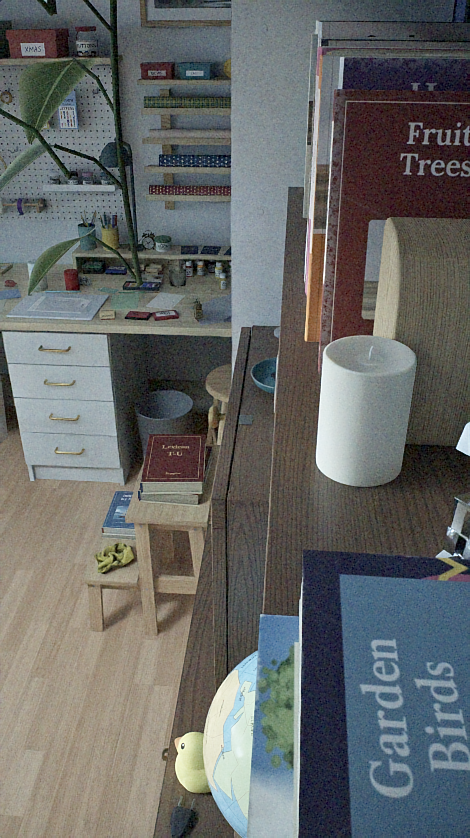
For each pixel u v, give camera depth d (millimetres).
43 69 232
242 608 926
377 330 506
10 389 3486
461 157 492
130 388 2993
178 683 2095
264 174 1158
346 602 264
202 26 2602
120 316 2601
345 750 212
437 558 285
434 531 402
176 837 937
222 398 2683
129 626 2288
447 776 204
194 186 2826
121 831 1713
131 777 1836
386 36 805
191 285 2879
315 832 190
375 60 490
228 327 2510
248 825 237
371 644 247
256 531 856
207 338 3267
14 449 3192
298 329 647
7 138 2836
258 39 1056
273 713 275
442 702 226
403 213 510
